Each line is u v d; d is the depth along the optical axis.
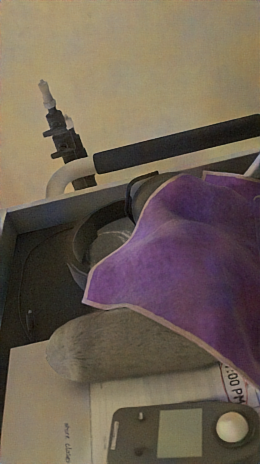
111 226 0.727
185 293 0.493
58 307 0.629
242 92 1.428
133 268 0.541
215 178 0.717
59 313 0.620
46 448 0.485
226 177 0.710
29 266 0.703
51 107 0.879
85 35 1.318
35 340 0.596
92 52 1.344
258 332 0.525
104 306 0.546
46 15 1.284
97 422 0.494
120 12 1.289
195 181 0.636
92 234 0.662
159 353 0.479
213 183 0.718
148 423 0.456
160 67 1.376
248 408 0.443
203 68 1.383
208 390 0.492
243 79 1.406
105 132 1.478
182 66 1.377
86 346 0.488
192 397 0.490
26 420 0.515
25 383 0.551
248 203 0.689
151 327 0.484
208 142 0.776
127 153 0.785
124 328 0.489
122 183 0.728
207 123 1.477
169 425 0.449
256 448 0.414
